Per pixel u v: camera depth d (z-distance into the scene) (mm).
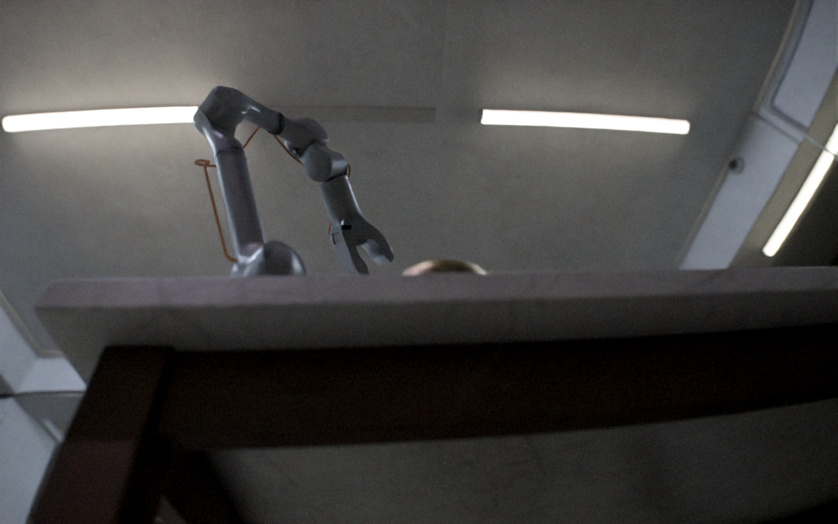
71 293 385
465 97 2190
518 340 455
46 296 380
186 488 495
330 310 402
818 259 3228
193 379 397
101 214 2429
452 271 478
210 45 1916
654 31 2027
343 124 2228
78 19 1760
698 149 2488
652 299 431
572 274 445
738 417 639
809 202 2304
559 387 414
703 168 2579
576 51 2076
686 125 2337
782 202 2288
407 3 1883
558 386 414
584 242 2893
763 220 2366
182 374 400
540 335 453
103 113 2028
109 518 291
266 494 653
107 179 2291
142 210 2442
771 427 687
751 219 2395
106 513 293
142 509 330
